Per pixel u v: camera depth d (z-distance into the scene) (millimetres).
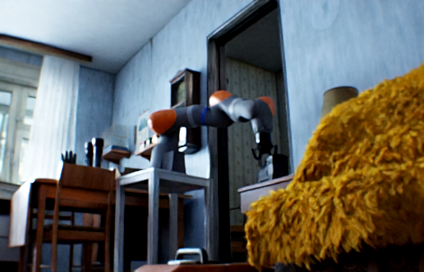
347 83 2103
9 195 3281
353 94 1799
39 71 4610
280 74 5185
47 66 4439
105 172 2622
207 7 3477
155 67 4177
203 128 3217
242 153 4593
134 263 2347
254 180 4597
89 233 2530
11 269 3481
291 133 2399
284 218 1088
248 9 2996
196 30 3572
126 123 4600
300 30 2463
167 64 3950
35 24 4033
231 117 2291
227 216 3048
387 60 1910
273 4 2921
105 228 2615
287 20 2578
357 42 2082
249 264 1171
